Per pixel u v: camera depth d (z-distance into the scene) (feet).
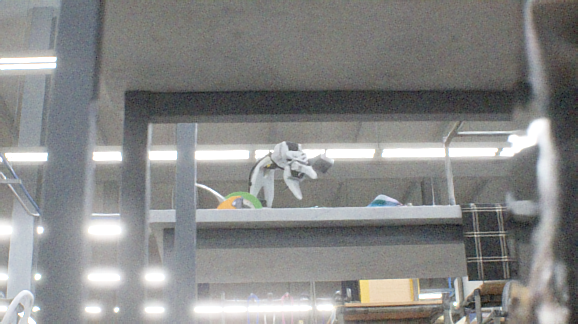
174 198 57.303
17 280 27.637
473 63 4.115
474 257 6.306
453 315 15.221
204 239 6.460
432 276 8.236
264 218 6.392
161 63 4.022
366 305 11.708
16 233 28.254
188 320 5.270
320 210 6.438
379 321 12.595
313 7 3.602
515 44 3.941
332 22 3.723
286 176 7.036
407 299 13.823
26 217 28.489
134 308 3.856
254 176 7.647
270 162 7.425
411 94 4.359
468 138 49.111
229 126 46.498
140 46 3.861
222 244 6.453
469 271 6.262
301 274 7.955
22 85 40.937
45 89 31.206
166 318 6.198
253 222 6.397
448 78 4.261
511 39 3.895
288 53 3.976
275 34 3.807
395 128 47.449
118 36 3.767
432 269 7.969
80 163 2.436
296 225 6.501
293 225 6.499
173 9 3.576
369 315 12.370
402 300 13.813
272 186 7.678
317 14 3.657
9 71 20.833
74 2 2.641
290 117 4.313
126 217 4.020
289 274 7.940
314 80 4.244
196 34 3.781
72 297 2.286
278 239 6.489
